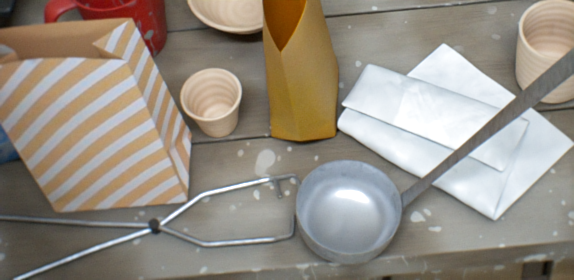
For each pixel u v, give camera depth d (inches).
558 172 44.54
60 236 44.14
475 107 45.45
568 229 43.00
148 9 46.49
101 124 40.54
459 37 48.92
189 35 49.90
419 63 48.20
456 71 47.66
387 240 41.39
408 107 45.53
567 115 46.14
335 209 43.90
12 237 44.24
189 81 45.51
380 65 48.26
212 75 45.93
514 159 44.73
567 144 45.16
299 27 39.83
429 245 42.94
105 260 43.39
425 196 44.24
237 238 43.62
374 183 43.94
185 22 50.35
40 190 45.47
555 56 47.60
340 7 50.33
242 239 43.06
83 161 42.25
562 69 36.89
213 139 46.52
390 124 45.74
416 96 45.84
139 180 43.24
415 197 41.89
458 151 40.37
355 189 44.30
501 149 44.17
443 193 44.28
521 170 44.47
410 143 44.86
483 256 43.31
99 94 39.19
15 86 38.66
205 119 44.31
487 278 47.89
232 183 45.13
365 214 43.87
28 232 44.33
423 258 43.06
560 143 45.20
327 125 45.20
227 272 42.83
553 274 48.06
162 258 43.29
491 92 46.92
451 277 47.52
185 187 44.79
